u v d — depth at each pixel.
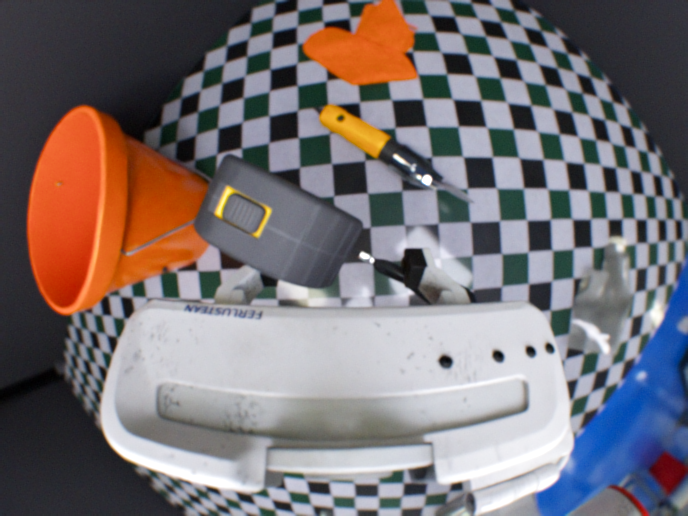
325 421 0.079
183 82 0.465
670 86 0.179
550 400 0.077
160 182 0.291
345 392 0.085
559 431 0.067
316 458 0.059
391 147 0.371
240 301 0.119
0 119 0.143
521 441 0.067
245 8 0.423
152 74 0.388
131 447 0.054
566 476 1.073
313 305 0.448
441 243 0.416
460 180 0.406
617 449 0.994
